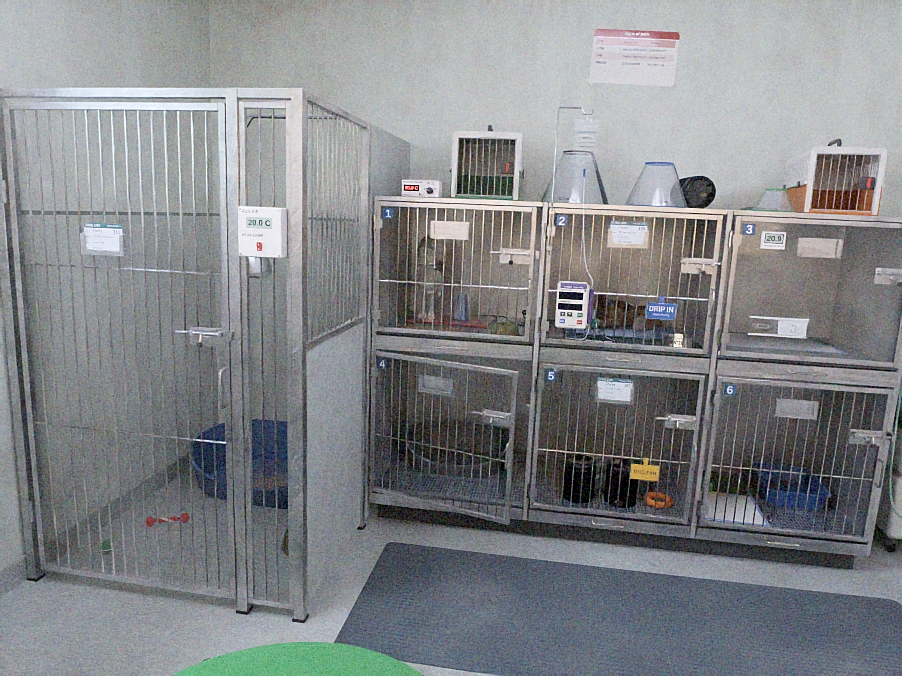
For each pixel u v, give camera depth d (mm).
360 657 1065
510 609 2424
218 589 2348
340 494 2664
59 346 2576
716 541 2877
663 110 3194
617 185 3292
